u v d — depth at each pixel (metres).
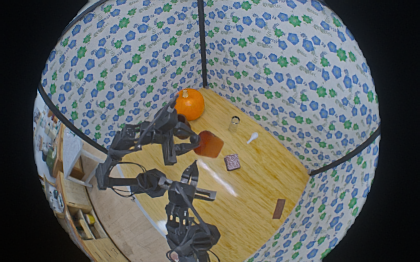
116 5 0.131
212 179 0.712
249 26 0.395
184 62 0.750
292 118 0.591
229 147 0.814
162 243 0.894
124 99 0.588
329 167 0.424
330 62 0.196
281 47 0.366
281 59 0.416
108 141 0.645
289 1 0.123
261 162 0.748
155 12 0.323
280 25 0.275
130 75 0.521
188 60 0.761
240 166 0.685
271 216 0.547
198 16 0.497
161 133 0.265
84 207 0.698
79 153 0.802
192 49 0.706
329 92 0.287
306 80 0.374
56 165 0.501
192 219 0.213
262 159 0.758
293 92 0.484
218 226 0.552
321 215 0.232
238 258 0.392
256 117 0.870
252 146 0.809
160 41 0.501
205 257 0.284
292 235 0.308
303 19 0.157
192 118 0.837
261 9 0.264
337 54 0.132
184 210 0.219
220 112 0.959
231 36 0.523
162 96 0.827
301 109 0.499
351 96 0.163
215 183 0.699
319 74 0.289
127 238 0.831
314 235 0.159
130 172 0.728
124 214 1.053
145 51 0.485
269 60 0.476
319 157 0.516
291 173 0.682
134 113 0.720
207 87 1.073
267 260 0.245
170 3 0.319
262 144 0.812
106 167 0.275
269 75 0.544
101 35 0.214
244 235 0.500
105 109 0.508
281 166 0.719
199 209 0.617
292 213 0.503
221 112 0.959
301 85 0.416
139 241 0.850
